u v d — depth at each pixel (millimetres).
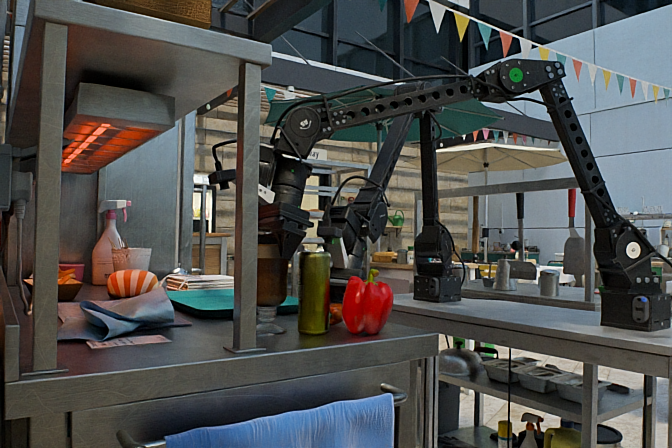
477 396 2622
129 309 847
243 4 8170
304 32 8795
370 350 801
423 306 1289
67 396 564
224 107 7741
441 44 10631
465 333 1151
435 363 1605
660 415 3115
